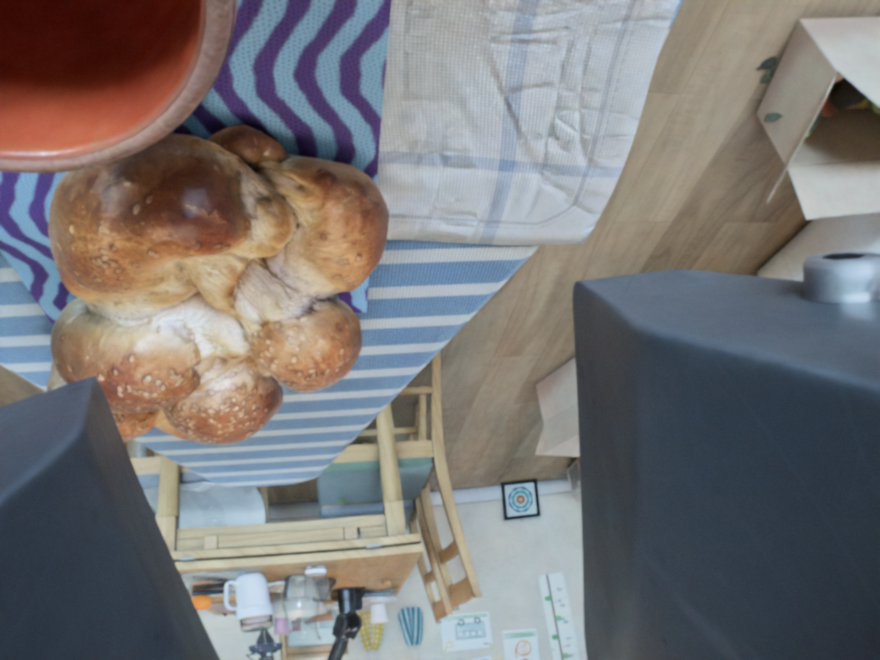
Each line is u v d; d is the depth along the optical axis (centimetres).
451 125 24.7
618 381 5.2
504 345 241.9
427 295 35.2
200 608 207.0
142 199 19.3
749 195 179.7
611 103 24.5
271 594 224.8
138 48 14.0
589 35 21.6
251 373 29.0
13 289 29.6
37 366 36.3
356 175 23.9
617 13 20.9
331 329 25.7
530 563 391.1
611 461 5.9
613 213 180.0
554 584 385.7
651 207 179.5
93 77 13.8
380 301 35.1
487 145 25.9
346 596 225.6
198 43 11.0
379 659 352.1
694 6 122.2
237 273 22.5
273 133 23.6
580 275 206.3
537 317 226.6
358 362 41.0
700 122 151.7
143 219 19.3
